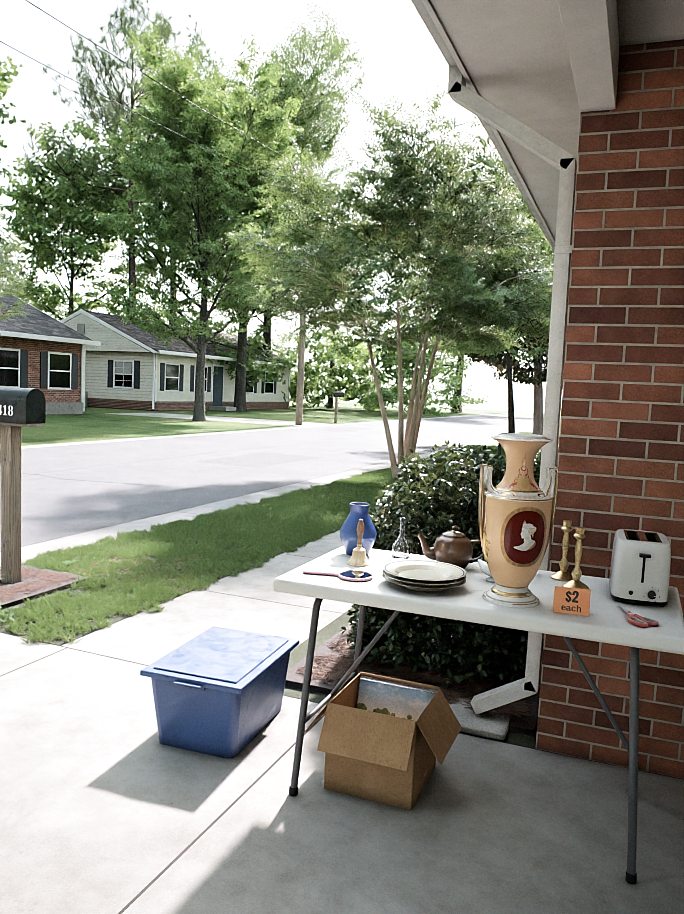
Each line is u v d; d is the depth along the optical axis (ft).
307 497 29.404
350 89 138.309
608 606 7.190
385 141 32.082
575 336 8.769
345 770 8.042
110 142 79.980
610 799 8.152
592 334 8.695
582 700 9.041
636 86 8.312
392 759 7.597
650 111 8.278
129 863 6.695
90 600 14.627
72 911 6.030
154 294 78.481
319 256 31.289
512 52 8.663
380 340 37.182
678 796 8.256
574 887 6.626
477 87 9.723
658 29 7.912
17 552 15.445
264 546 19.981
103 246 122.872
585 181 8.597
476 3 7.597
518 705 10.308
